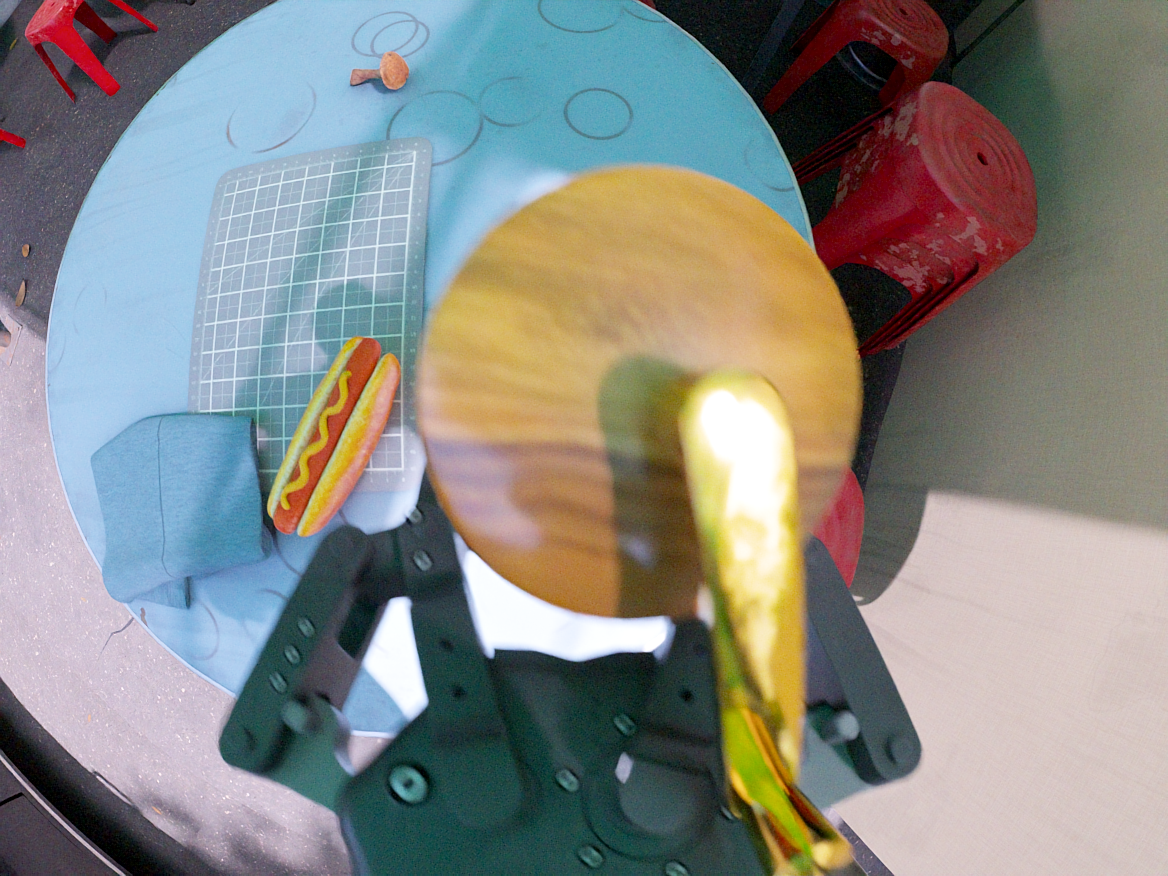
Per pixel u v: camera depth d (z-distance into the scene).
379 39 0.394
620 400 0.060
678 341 0.060
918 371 1.070
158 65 1.096
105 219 0.369
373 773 0.074
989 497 0.717
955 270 0.668
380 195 0.385
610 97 0.404
